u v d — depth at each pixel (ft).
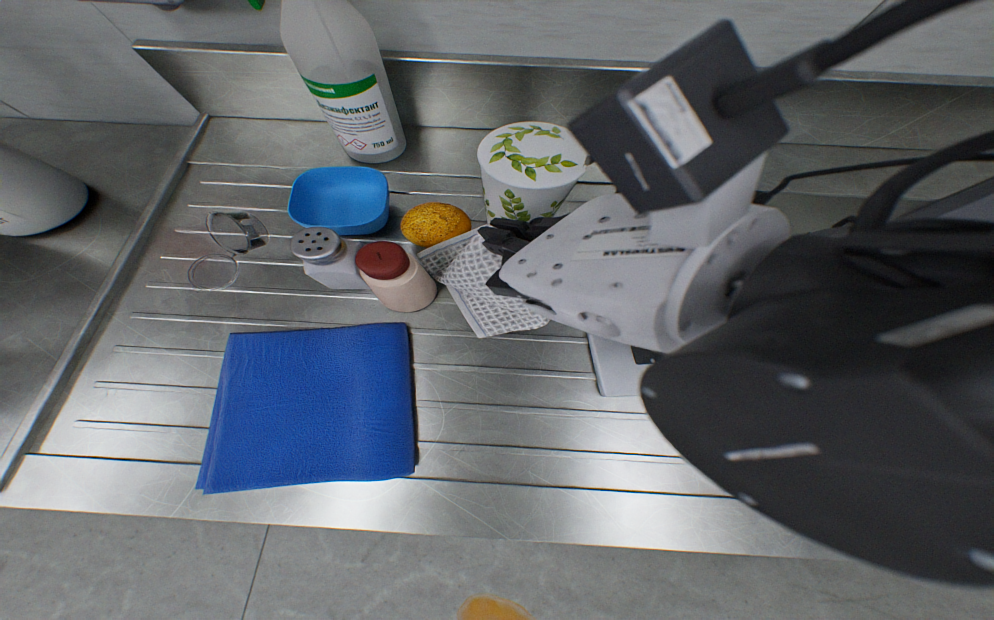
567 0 0.990
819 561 3.150
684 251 0.424
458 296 1.152
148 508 0.914
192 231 1.256
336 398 0.998
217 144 1.414
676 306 0.393
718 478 0.274
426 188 1.350
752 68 0.279
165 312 1.142
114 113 1.561
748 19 1.013
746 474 0.246
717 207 0.323
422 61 1.155
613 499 0.930
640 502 0.928
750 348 0.210
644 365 1.040
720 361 0.214
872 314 0.215
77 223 1.372
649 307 0.405
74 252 1.321
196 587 3.044
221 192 1.335
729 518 0.915
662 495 0.935
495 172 0.846
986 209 0.534
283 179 1.362
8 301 1.241
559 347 1.106
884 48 1.074
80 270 1.292
